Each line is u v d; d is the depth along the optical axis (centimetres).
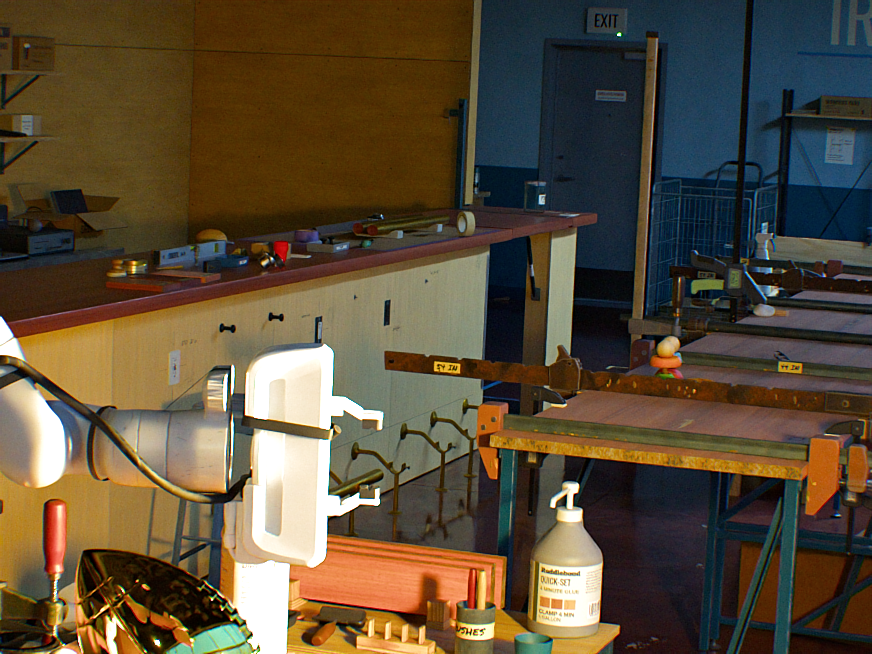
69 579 652.3
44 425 181.8
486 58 1670.0
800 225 1595.2
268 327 776.3
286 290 788.7
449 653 412.8
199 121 1201.7
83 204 1011.0
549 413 484.1
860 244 1122.9
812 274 817.6
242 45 1187.5
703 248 1623.5
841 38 1570.1
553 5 1646.2
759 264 883.6
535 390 495.4
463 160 1122.9
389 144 1162.2
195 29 1196.9
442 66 1146.7
